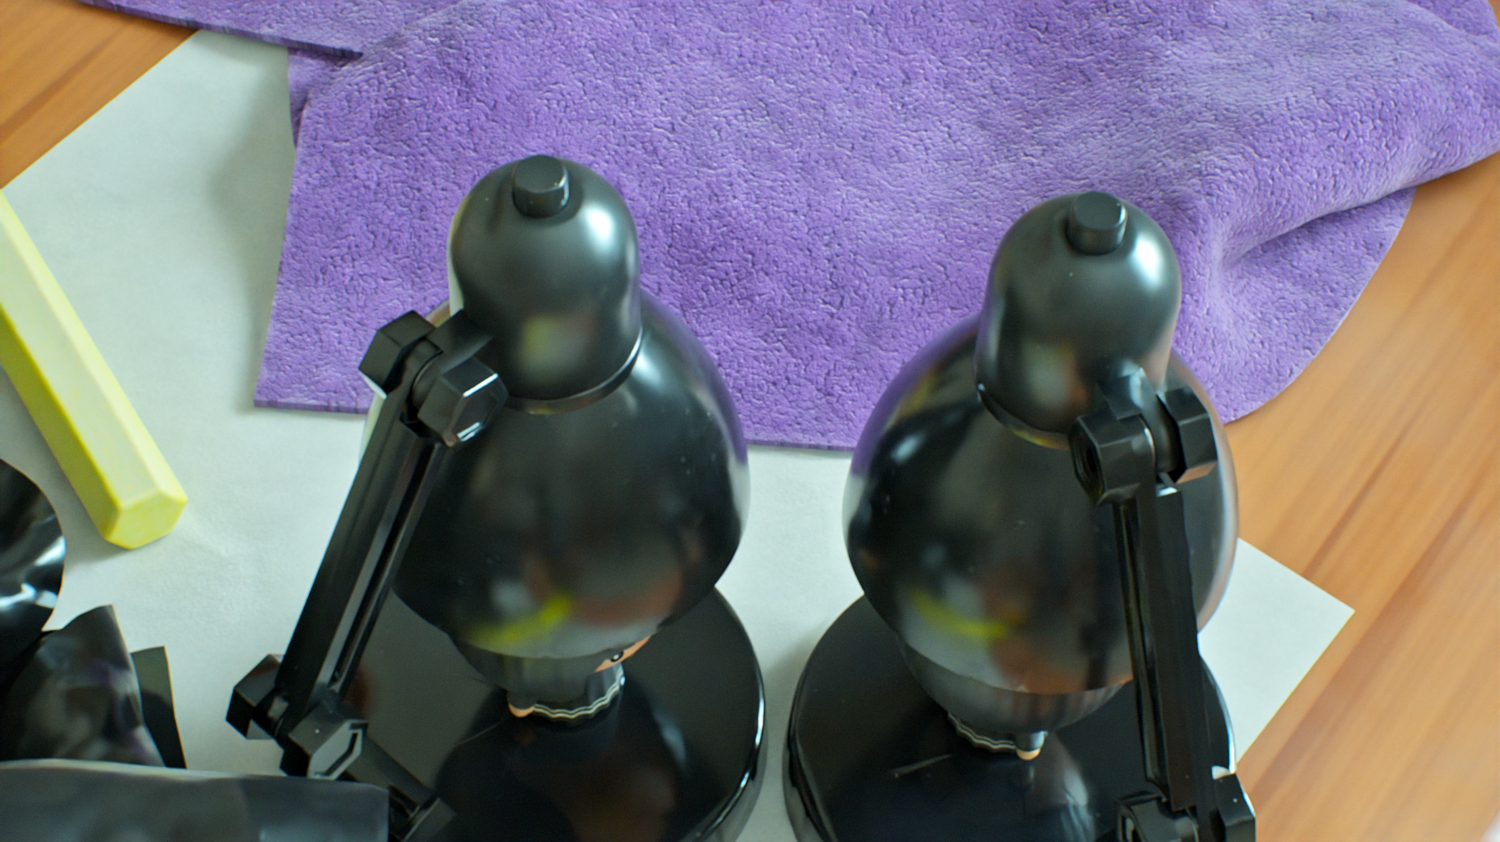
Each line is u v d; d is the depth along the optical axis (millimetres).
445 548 327
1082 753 384
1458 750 398
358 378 428
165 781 312
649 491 324
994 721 358
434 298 435
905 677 390
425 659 389
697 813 377
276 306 434
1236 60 446
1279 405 432
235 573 410
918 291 432
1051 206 305
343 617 319
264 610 406
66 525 414
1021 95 454
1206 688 390
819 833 376
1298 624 409
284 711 328
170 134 457
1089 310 300
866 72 457
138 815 307
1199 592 332
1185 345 423
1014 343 306
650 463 323
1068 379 306
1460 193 457
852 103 453
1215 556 332
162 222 447
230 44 469
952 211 438
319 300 435
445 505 324
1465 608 412
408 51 449
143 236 445
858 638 393
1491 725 401
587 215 303
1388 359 437
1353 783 395
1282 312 439
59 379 414
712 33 457
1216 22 454
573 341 308
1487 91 445
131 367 430
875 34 461
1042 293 301
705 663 390
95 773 312
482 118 444
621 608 331
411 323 308
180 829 306
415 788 363
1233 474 336
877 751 383
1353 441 428
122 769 314
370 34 464
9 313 420
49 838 304
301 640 323
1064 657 329
